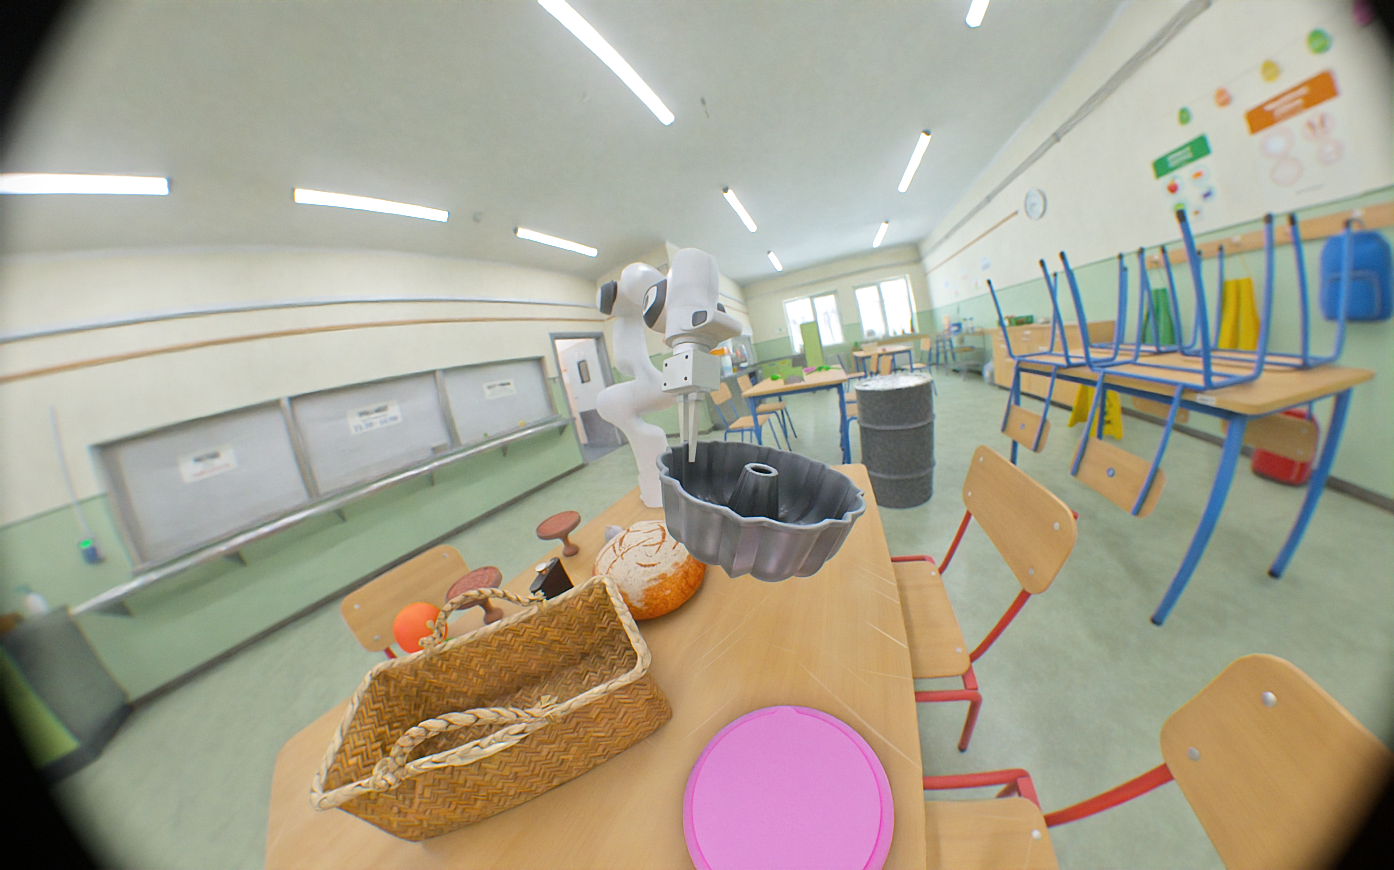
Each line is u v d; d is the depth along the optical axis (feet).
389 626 0.993
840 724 0.496
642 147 5.659
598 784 0.423
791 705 0.659
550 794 0.362
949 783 0.437
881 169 7.660
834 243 15.645
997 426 5.886
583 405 15.944
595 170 6.036
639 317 2.667
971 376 12.123
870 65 3.323
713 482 1.421
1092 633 0.957
